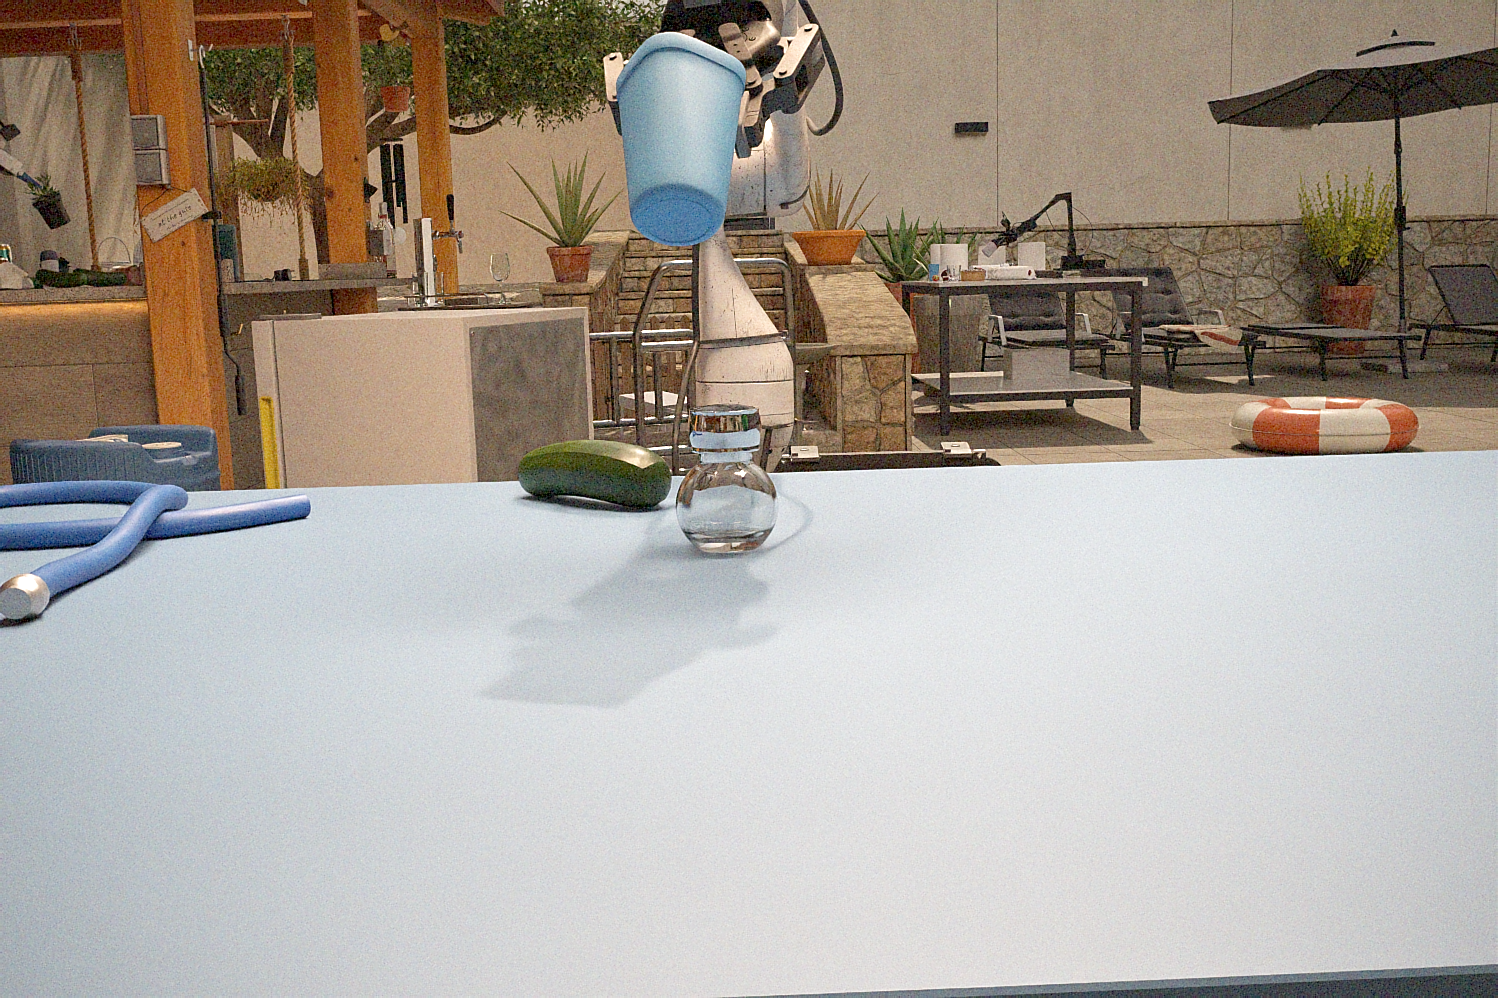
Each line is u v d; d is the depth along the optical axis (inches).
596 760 20.35
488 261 531.06
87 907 15.94
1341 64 393.09
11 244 369.19
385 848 17.40
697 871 16.48
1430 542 33.71
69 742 21.80
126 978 14.27
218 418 148.04
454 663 25.69
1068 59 521.60
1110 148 527.18
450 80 424.18
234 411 168.94
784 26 43.71
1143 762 19.59
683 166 29.06
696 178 29.07
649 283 175.09
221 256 150.61
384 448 100.85
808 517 39.61
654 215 29.54
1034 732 20.99
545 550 35.98
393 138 428.49
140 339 148.22
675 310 411.86
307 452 103.27
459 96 442.84
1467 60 426.24
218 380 148.36
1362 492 41.01
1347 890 15.44
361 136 210.94
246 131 443.28
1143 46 521.16
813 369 337.18
